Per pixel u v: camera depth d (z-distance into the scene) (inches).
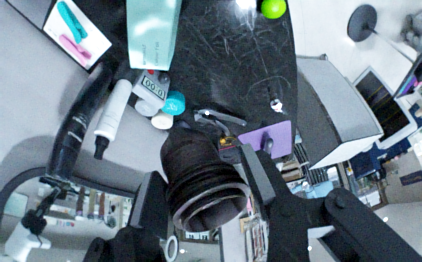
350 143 22.72
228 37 9.22
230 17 7.85
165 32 6.30
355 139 21.90
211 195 2.44
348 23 26.87
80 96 6.81
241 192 2.76
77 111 6.38
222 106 15.99
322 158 29.36
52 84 6.44
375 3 17.76
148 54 7.29
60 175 4.65
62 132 5.34
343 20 26.55
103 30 6.85
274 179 2.22
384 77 42.96
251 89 14.02
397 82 43.79
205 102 15.23
